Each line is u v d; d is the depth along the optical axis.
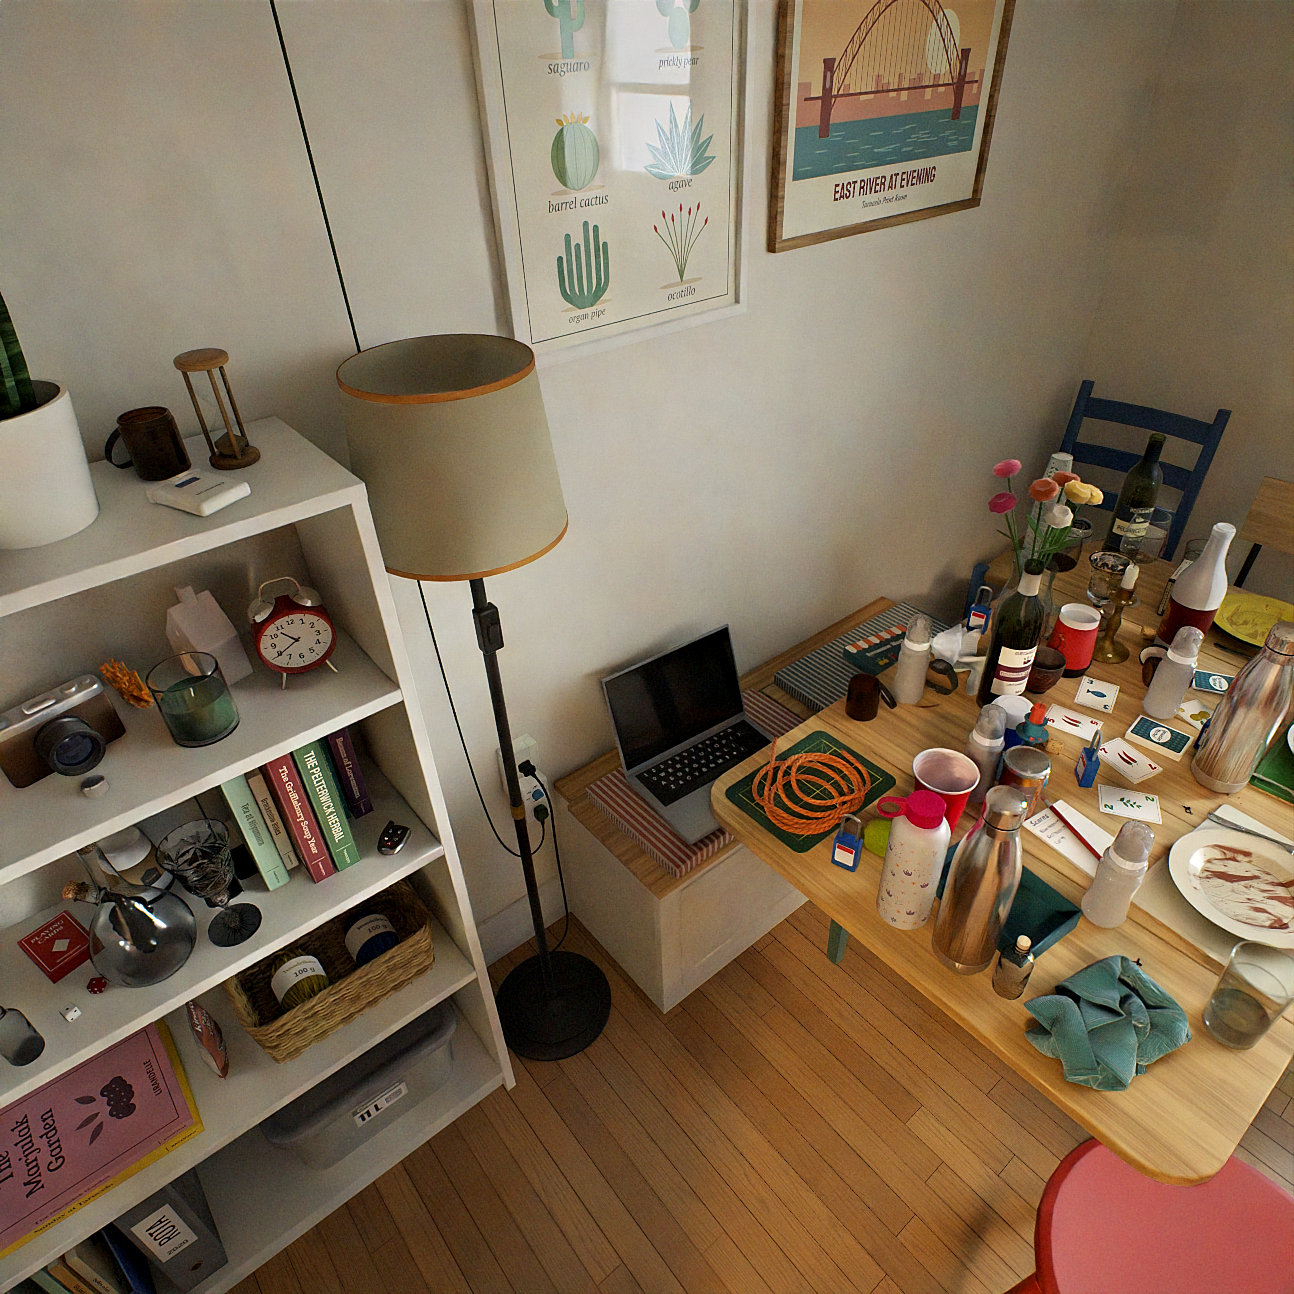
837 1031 1.843
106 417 1.022
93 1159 1.229
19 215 0.892
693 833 1.650
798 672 2.074
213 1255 1.424
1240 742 1.289
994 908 1.022
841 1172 1.617
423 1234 1.554
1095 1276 1.096
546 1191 1.606
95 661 1.125
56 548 0.852
